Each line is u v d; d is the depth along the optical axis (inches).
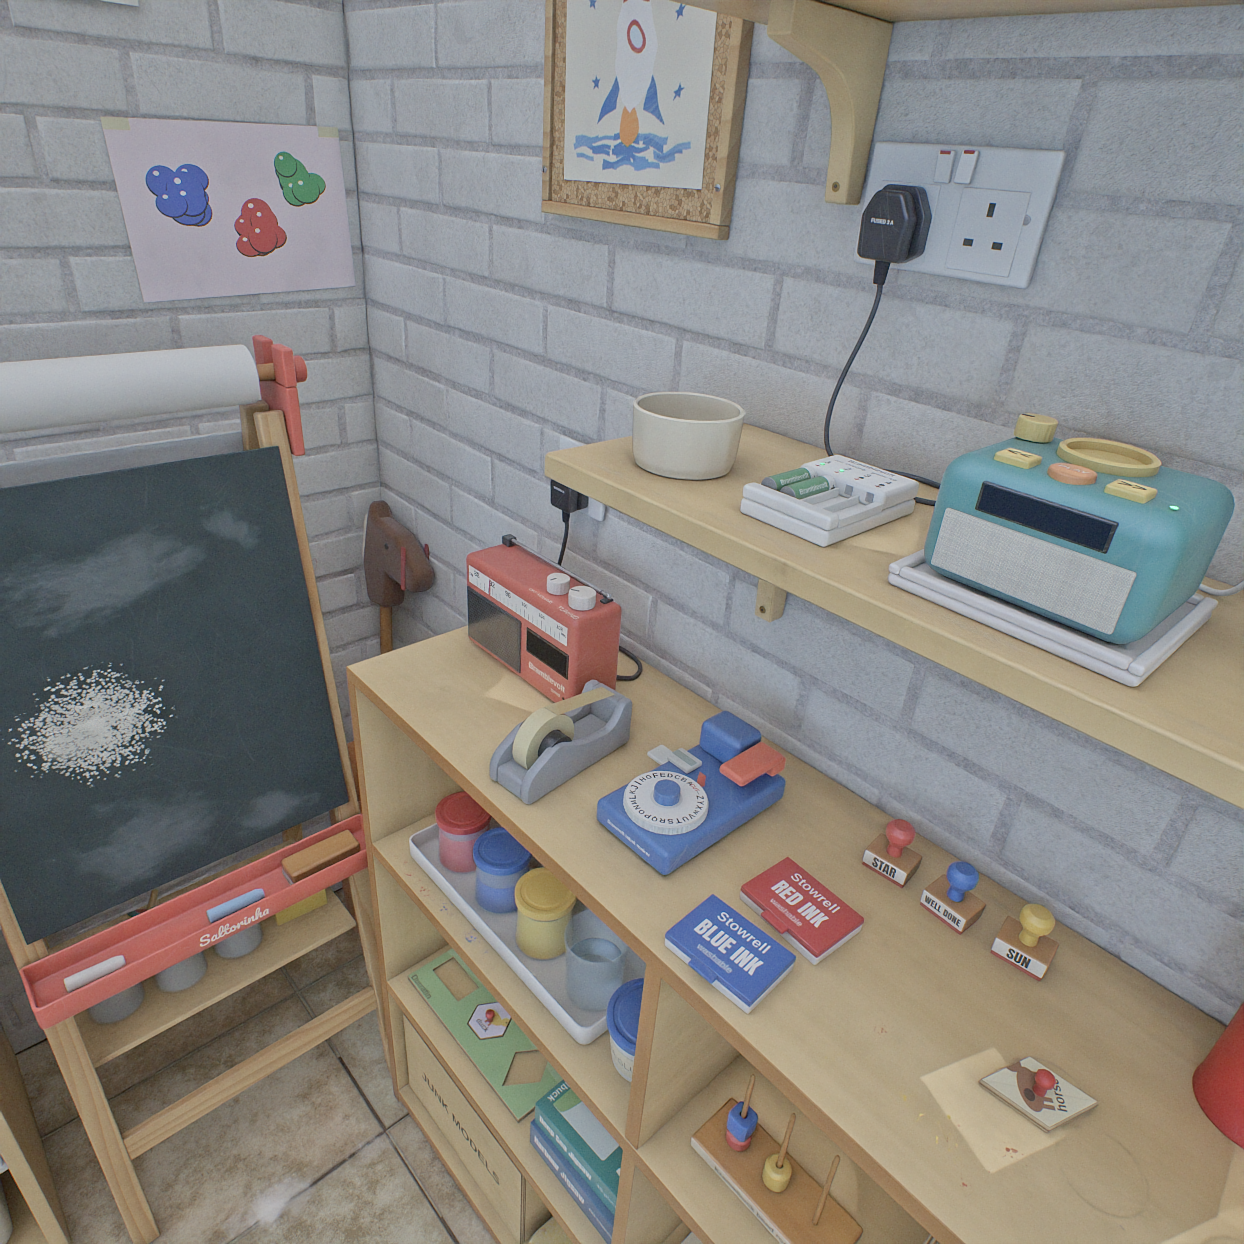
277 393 39.92
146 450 38.95
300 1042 50.33
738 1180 29.69
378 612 61.18
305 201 46.42
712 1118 31.55
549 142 34.67
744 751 31.24
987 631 18.43
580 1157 37.99
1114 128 20.82
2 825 36.15
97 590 36.26
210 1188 49.59
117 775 38.84
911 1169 20.81
